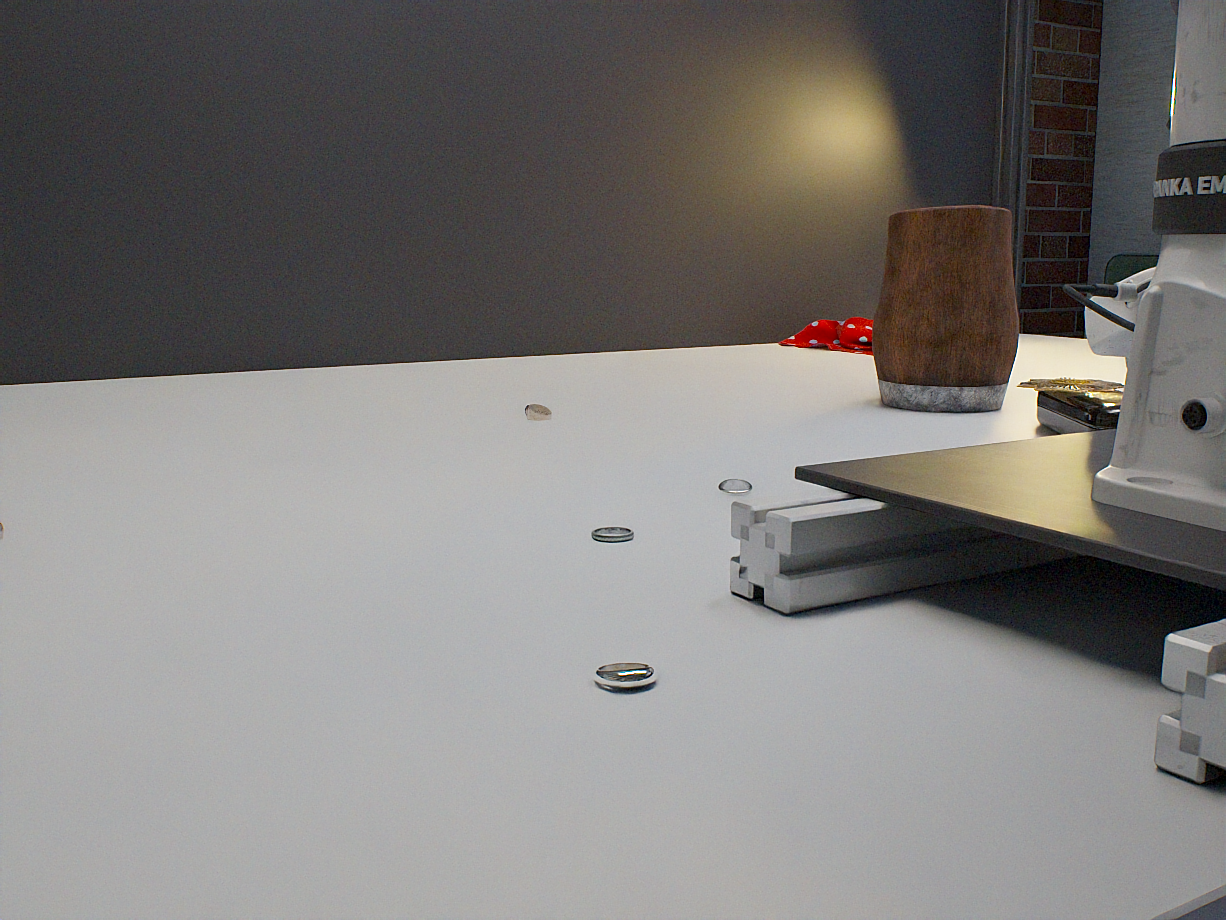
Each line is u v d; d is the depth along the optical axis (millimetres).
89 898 274
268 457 849
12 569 555
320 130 1425
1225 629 338
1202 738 327
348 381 1319
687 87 1672
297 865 290
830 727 374
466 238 1540
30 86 1263
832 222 1838
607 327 1665
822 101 1794
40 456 854
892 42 1845
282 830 307
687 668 426
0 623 475
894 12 1838
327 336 1468
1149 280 708
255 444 904
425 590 522
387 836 305
